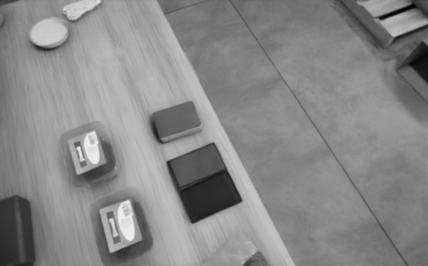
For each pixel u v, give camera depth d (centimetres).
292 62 188.7
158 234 57.8
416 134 166.8
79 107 70.2
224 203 60.3
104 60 76.2
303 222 146.2
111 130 67.6
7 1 87.7
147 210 59.8
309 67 187.1
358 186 153.9
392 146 163.6
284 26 202.0
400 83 181.8
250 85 181.2
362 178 155.8
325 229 144.7
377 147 163.4
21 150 65.5
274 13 207.3
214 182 62.1
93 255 56.1
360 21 203.3
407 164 159.1
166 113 65.8
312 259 138.8
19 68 75.2
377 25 191.5
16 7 84.6
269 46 194.4
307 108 174.2
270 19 204.8
